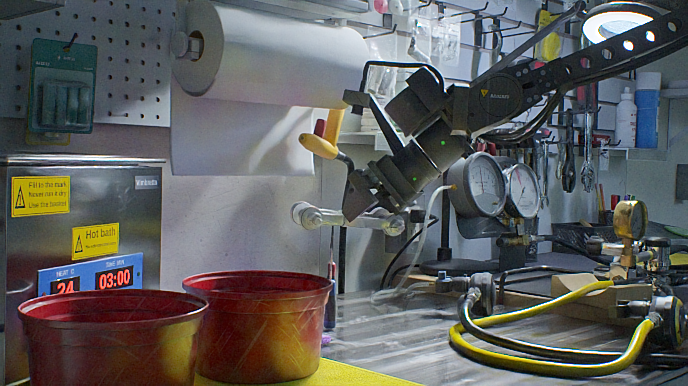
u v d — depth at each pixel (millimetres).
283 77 1107
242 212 1305
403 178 974
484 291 1226
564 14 1551
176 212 1214
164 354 695
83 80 1025
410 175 987
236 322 830
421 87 979
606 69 944
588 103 1971
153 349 687
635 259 1247
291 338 845
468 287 1254
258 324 830
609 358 973
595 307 1269
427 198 1650
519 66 958
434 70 986
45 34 1036
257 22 1071
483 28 1732
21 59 1015
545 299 1331
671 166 2523
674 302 1061
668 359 969
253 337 831
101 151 1121
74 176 842
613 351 1049
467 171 1397
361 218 991
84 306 805
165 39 1163
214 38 1032
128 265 937
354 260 1501
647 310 1079
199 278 942
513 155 1874
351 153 1482
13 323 766
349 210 977
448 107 965
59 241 823
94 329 660
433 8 1605
